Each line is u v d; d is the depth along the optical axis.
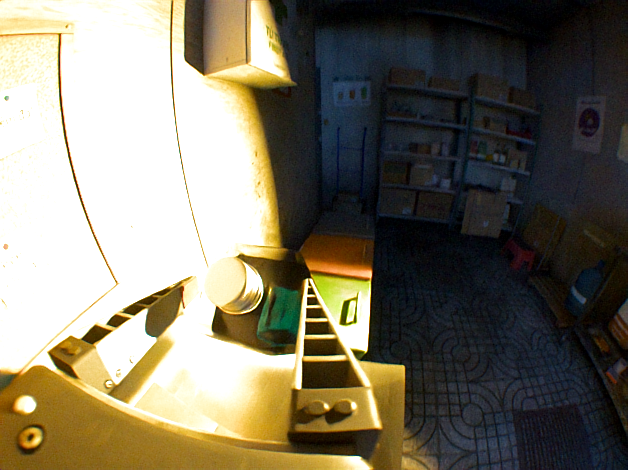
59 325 0.157
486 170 2.414
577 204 1.176
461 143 2.375
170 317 0.091
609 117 0.625
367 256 1.003
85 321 0.197
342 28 2.070
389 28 1.931
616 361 0.379
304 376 0.057
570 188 1.263
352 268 0.923
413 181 2.438
